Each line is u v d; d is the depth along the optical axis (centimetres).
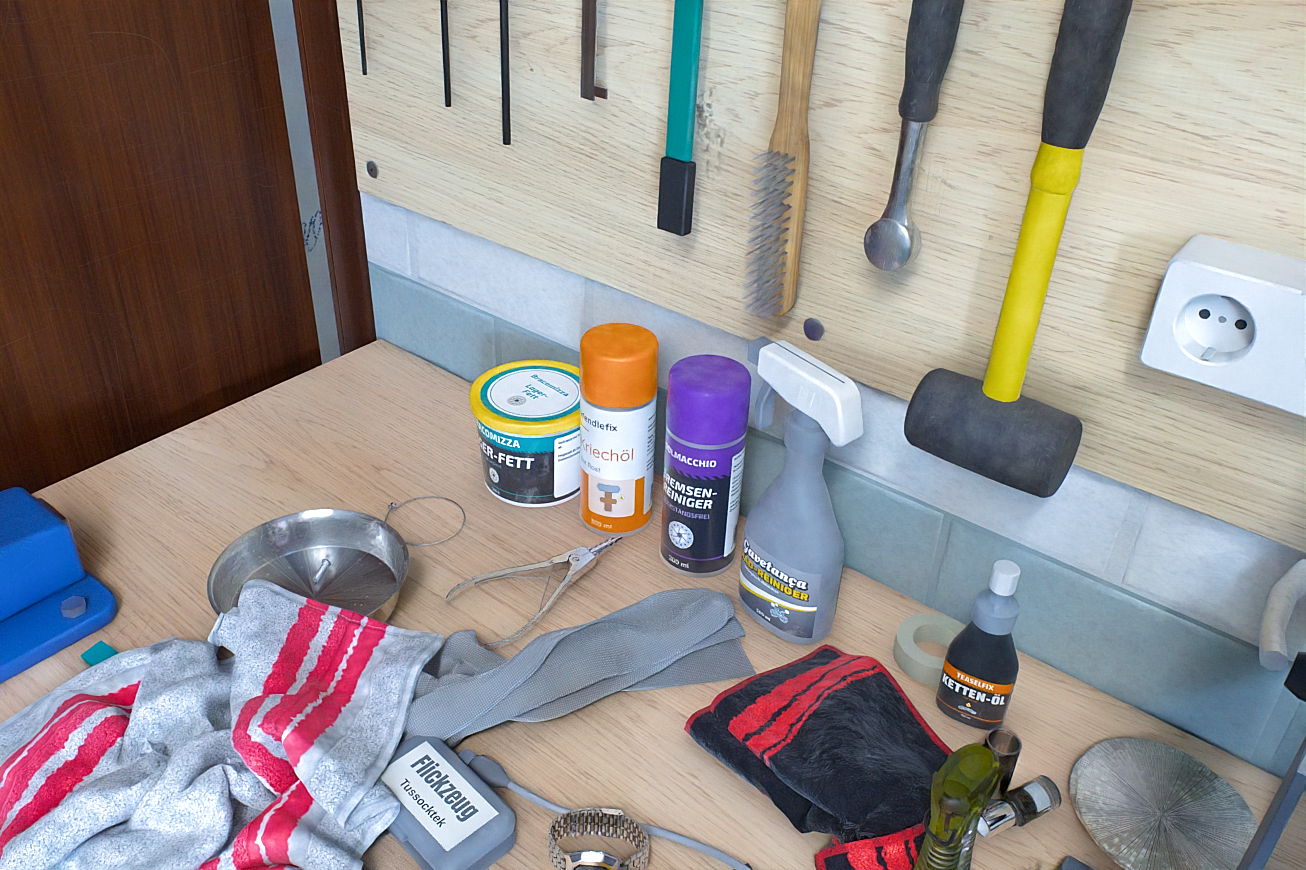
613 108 85.4
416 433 106.4
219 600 81.1
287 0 209.8
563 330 102.9
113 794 64.8
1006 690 73.6
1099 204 64.3
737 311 85.6
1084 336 68.1
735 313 85.8
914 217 72.4
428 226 109.9
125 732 69.7
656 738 74.6
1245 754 74.8
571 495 97.4
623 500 91.4
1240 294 56.9
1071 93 58.6
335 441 104.8
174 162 103.0
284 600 76.6
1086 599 77.9
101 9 92.7
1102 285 66.1
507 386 96.6
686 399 80.8
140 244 103.0
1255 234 59.5
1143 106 60.6
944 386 70.3
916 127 65.3
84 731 70.1
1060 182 61.0
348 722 70.1
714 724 73.2
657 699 77.7
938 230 71.7
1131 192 62.8
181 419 113.5
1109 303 66.3
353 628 76.9
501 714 72.0
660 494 98.8
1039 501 77.2
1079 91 58.3
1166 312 59.7
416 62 98.2
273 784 66.0
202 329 111.8
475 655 76.1
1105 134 62.5
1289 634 69.4
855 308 78.3
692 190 79.4
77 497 96.2
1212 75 57.8
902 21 67.6
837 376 73.1
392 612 84.7
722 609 80.2
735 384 81.0
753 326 85.1
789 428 75.5
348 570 86.9
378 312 122.0
